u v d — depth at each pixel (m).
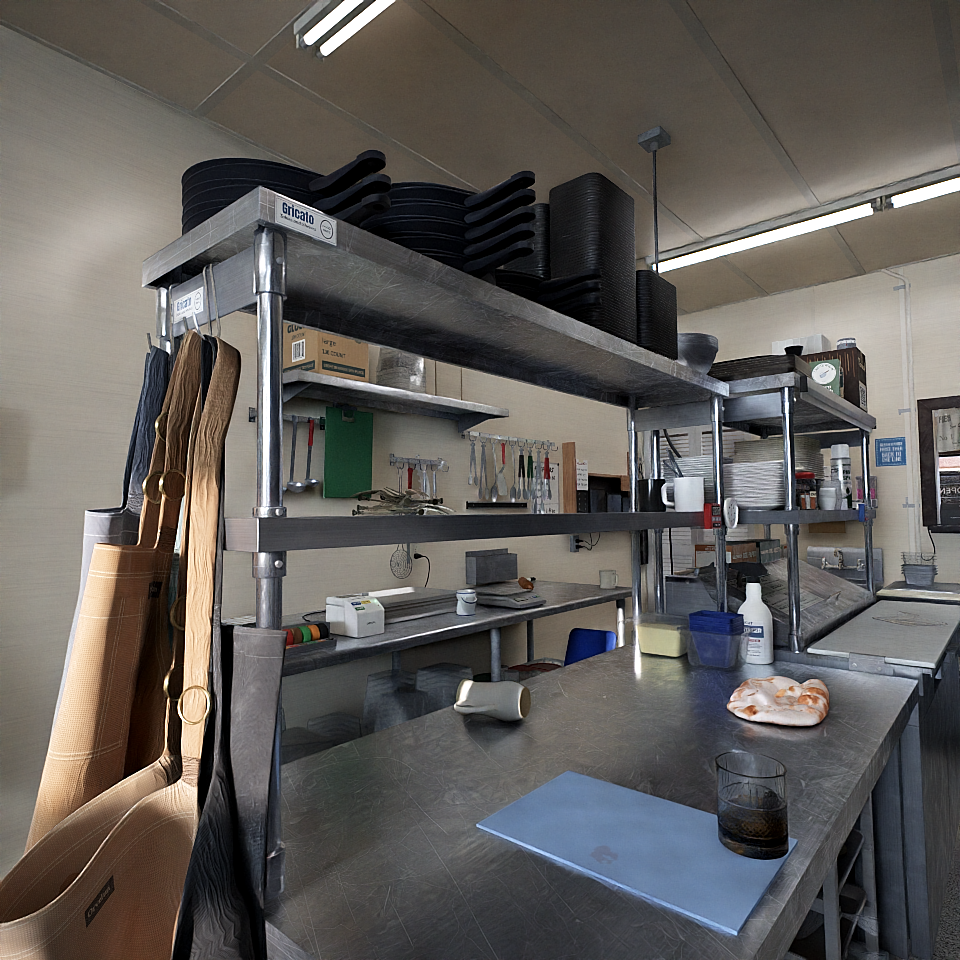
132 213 2.251
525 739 1.174
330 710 2.800
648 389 1.918
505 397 3.854
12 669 1.934
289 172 0.865
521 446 3.853
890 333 4.055
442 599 2.579
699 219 3.351
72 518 2.070
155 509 0.766
